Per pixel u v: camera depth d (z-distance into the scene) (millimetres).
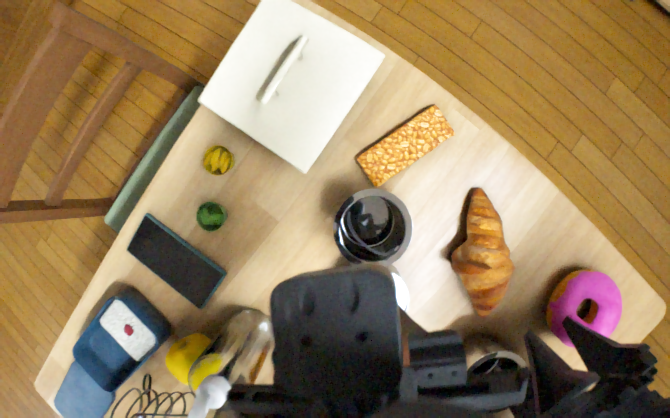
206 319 511
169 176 506
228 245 486
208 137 479
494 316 366
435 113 360
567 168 801
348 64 333
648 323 282
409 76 377
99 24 483
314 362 120
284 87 360
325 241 438
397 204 339
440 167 377
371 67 325
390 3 944
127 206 830
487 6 832
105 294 573
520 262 349
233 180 473
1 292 1730
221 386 333
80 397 616
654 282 703
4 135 515
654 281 703
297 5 343
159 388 559
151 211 523
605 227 765
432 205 386
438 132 361
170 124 767
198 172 490
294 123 361
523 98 832
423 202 389
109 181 1381
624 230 739
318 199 436
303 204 444
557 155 810
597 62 720
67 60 500
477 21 852
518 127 850
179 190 503
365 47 324
